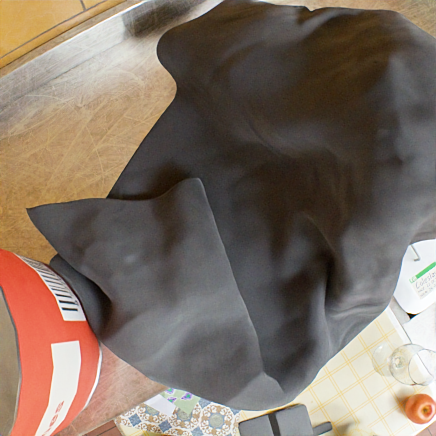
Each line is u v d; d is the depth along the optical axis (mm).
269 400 306
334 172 270
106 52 401
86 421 326
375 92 223
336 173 268
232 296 320
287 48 272
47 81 392
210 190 365
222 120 345
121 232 330
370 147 226
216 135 367
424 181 214
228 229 351
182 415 828
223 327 319
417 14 411
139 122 383
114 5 368
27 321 216
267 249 343
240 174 358
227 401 308
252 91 282
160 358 311
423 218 235
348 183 255
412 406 788
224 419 828
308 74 263
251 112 292
